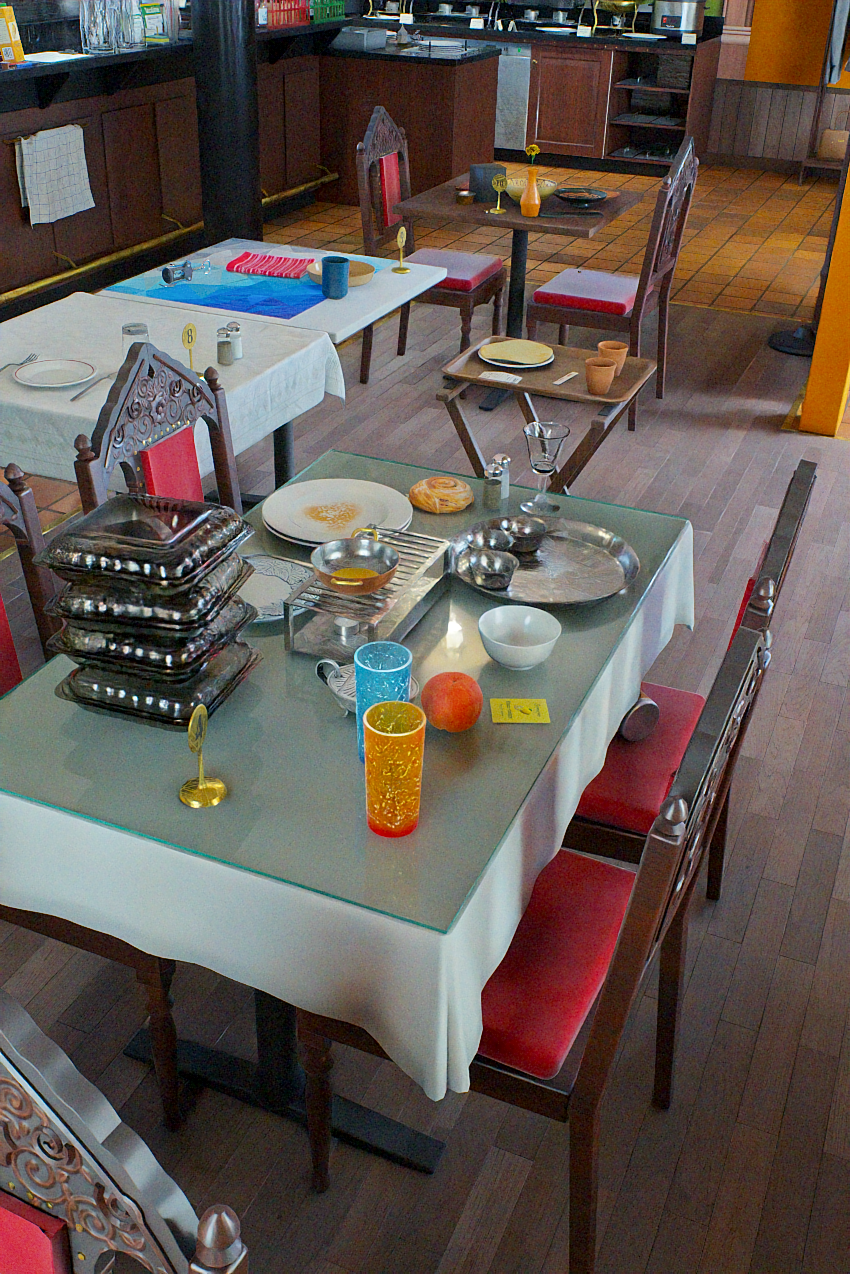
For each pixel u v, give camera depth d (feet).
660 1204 6.402
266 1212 6.296
